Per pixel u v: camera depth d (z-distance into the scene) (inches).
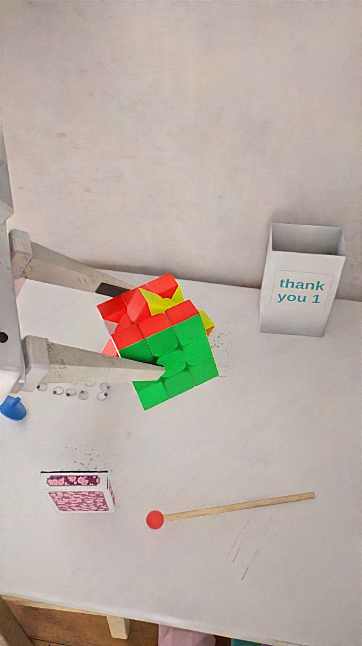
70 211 35.10
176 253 36.11
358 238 33.04
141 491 26.56
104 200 34.08
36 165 33.09
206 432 28.62
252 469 27.33
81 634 40.66
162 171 31.99
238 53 26.74
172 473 27.16
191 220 34.08
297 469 27.36
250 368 31.23
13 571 24.18
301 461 27.63
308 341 32.51
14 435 28.40
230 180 31.68
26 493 26.44
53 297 34.55
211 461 27.59
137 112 29.70
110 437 28.38
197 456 27.75
